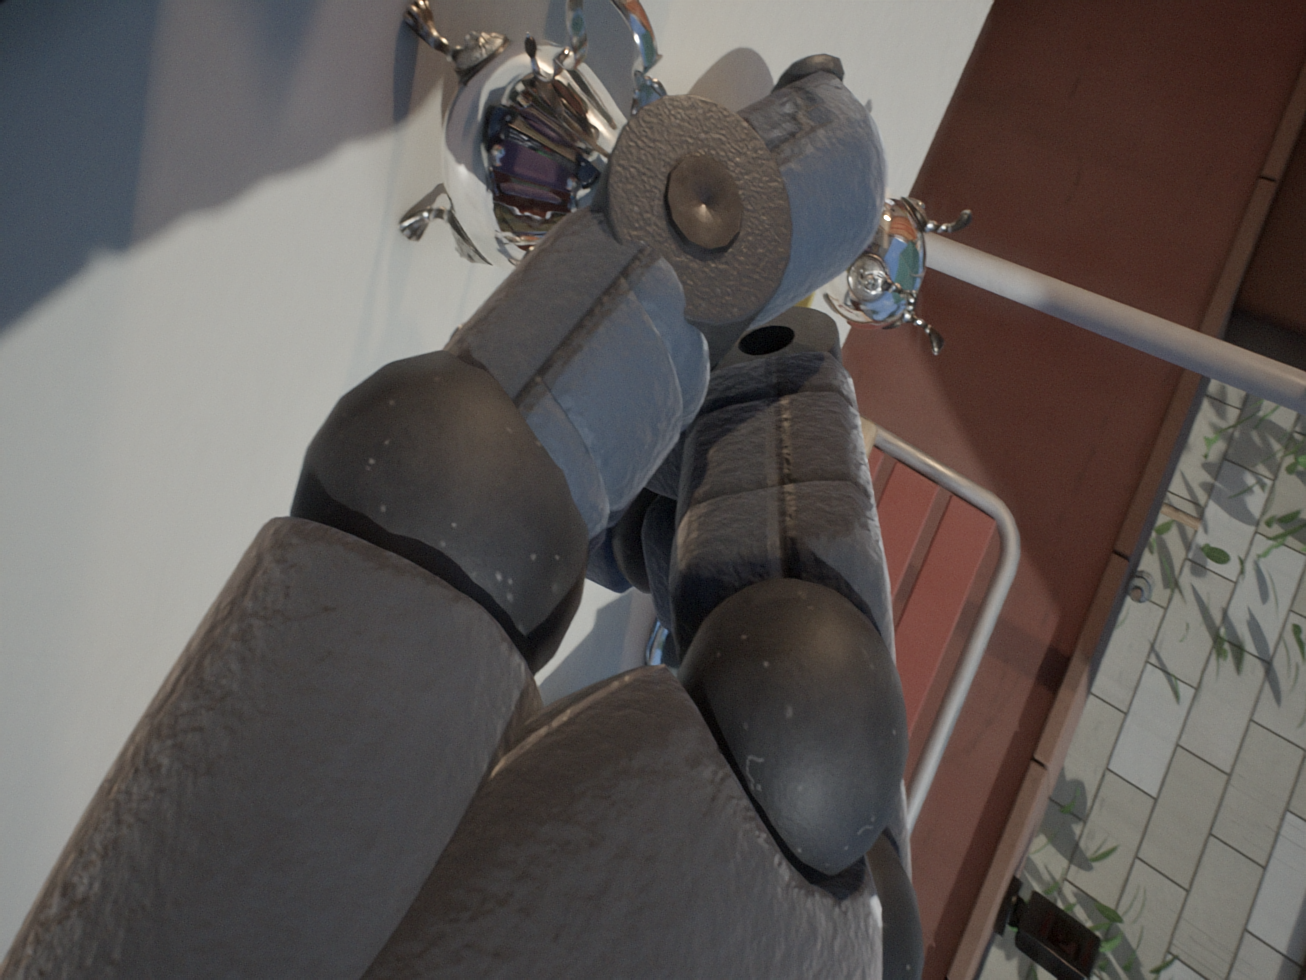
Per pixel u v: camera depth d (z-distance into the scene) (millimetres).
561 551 66
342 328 323
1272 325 1591
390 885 52
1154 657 3736
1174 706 3655
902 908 73
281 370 309
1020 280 1195
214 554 309
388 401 64
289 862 50
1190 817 3519
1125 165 1714
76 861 52
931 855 1473
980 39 1923
